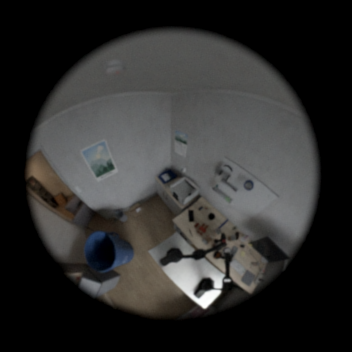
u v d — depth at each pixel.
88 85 0.194
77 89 0.161
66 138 0.453
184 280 0.468
